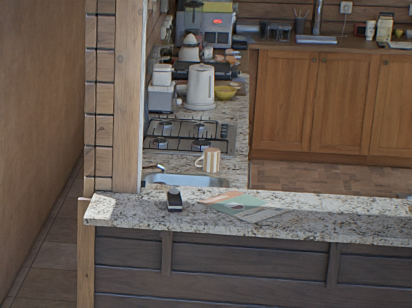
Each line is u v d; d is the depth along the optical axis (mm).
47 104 6194
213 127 5264
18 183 5503
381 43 7180
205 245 3881
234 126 5284
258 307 3945
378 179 7218
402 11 7515
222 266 3902
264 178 7226
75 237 6174
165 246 3867
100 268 3998
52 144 6464
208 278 3933
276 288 3900
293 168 7440
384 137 7354
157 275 3967
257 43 7247
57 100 6533
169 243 3859
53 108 6409
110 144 3785
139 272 3975
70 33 6854
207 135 5128
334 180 7193
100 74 3685
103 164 3822
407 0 7478
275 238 3819
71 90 7063
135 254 3946
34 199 5991
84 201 3873
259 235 3522
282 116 7423
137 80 3670
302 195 3838
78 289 4028
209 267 3913
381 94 7229
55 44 6322
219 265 3903
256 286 3911
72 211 6590
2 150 5062
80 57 7364
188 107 5632
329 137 7424
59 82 6561
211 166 4587
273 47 7192
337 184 7113
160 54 6092
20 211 5609
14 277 5572
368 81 7208
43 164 6201
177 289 3975
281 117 7428
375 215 3644
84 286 4018
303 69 7262
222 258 3889
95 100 3730
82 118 7670
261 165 7502
